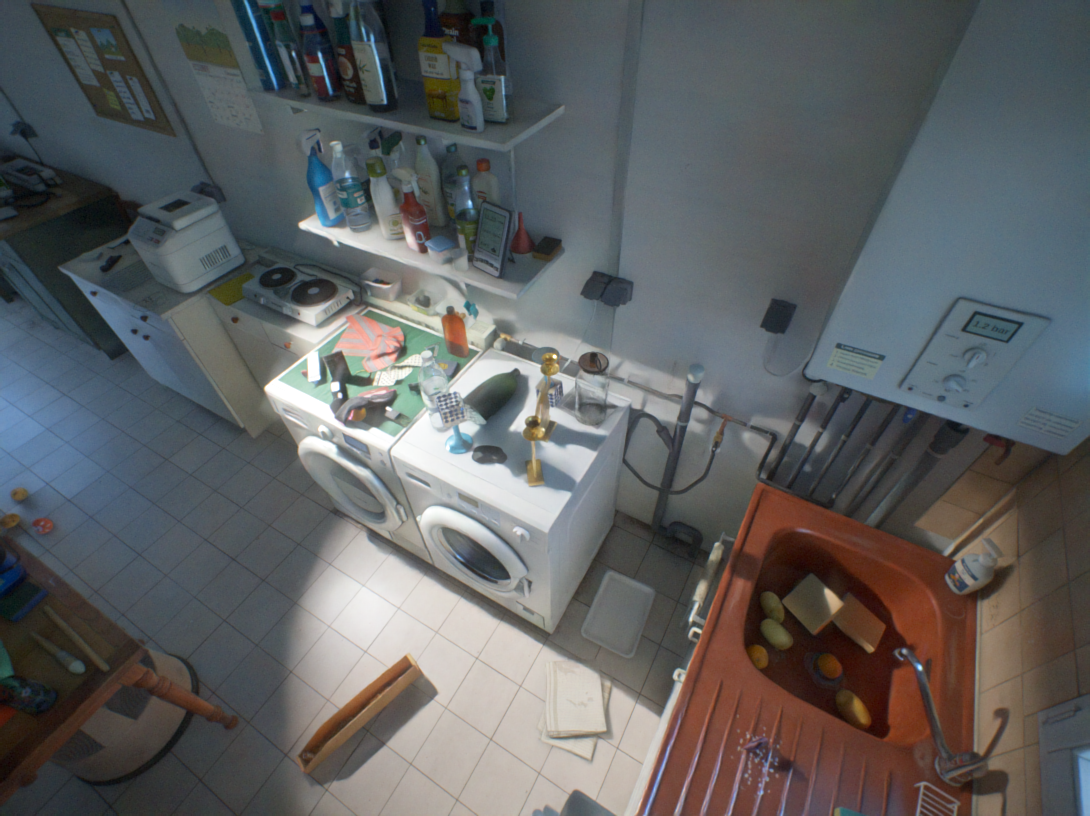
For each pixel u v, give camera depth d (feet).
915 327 3.014
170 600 7.393
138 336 8.651
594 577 7.471
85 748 5.535
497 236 4.755
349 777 5.927
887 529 5.660
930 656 4.210
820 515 4.980
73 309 10.066
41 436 9.571
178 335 7.572
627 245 4.995
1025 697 3.417
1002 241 2.546
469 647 6.859
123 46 6.867
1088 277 2.469
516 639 6.913
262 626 7.112
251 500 8.507
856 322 3.169
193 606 7.326
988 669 3.910
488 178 4.984
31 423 9.800
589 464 5.371
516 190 5.231
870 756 3.669
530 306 6.216
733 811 3.480
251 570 7.673
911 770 3.609
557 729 6.107
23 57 8.408
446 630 7.015
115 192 9.693
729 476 6.388
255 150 6.937
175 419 9.779
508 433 5.686
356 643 6.929
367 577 7.555
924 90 3.211
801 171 3.839
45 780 5.978
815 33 3.296
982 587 4.432
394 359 6.519
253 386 8.984
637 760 5.970
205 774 5.981
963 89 2.268
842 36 3.241
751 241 4.364
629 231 4.886
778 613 4.765
